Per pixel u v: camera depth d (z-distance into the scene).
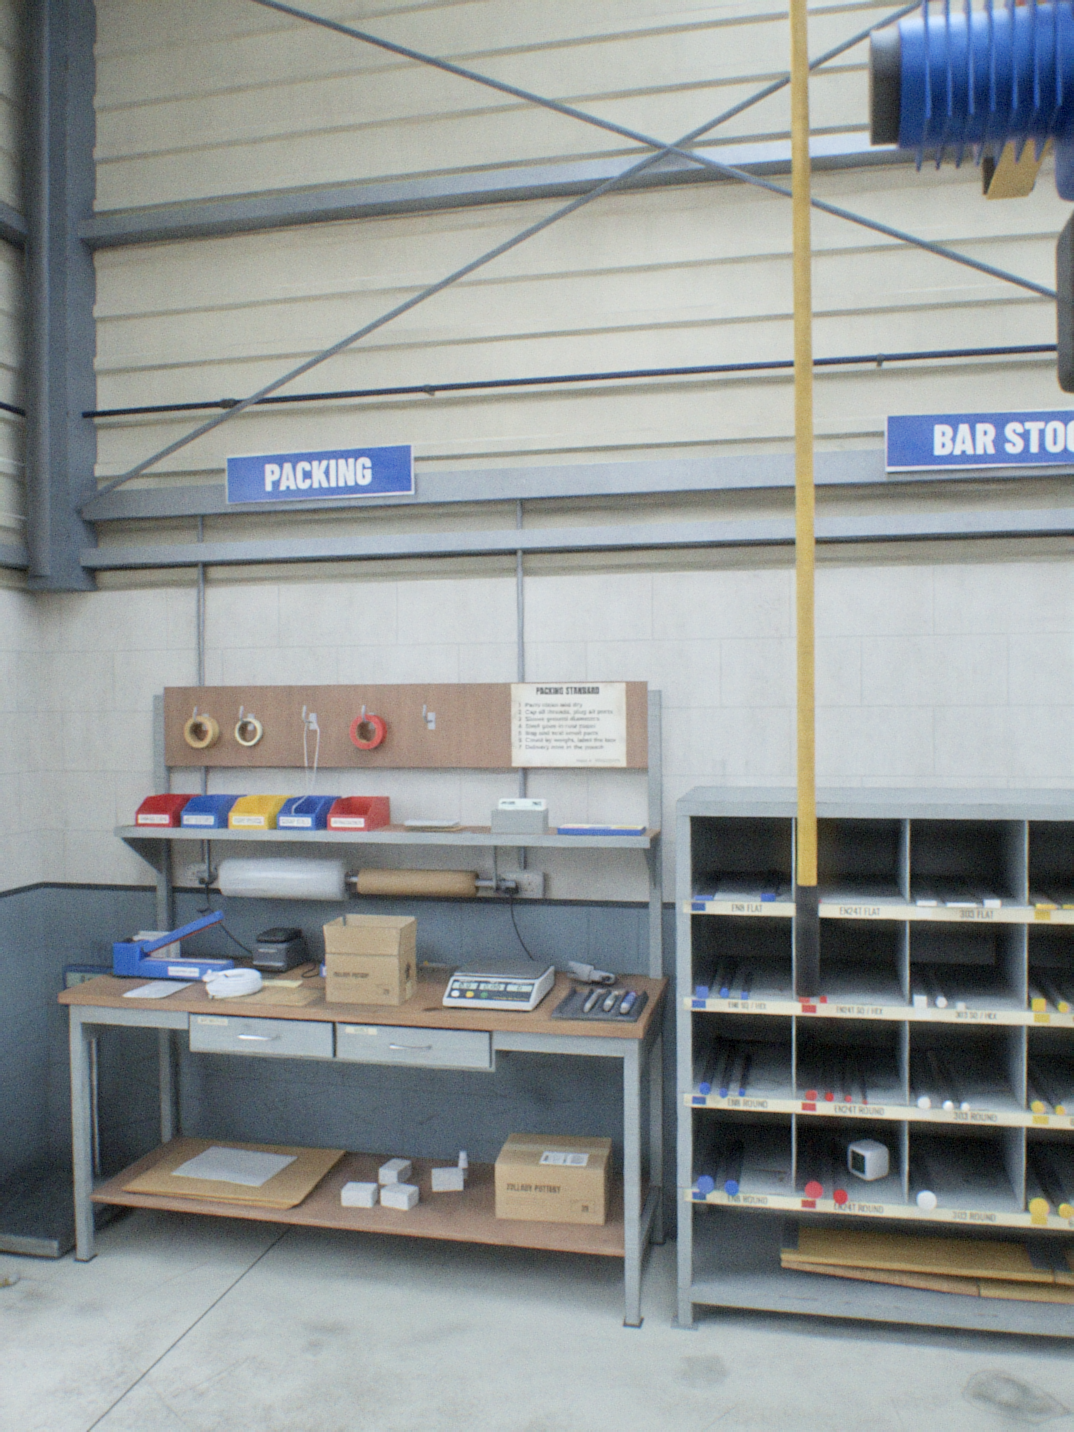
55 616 4.492
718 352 3.938
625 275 4.003
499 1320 3.482
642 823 4.001
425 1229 3.610
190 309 4.356
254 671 4.310
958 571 3.755
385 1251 3.929
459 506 4.130
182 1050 4.409
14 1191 4.217
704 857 3.908
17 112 4.413
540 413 4.079
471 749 4.082
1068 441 3.580
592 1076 4.057
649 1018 3.516
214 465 4.338
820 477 3.773
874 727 3.824
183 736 4.328
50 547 4.310
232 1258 3.880
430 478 4.065
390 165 4.162
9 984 4.333
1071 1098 3.304
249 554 4.207
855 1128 3.852
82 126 4.356
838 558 3.852
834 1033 3.861
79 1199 3.848
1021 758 3.724
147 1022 3.776
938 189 3.769
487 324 4.097
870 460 3.737
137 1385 3.143
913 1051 3.770
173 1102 4.388
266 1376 3.190
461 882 3.936
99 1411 3.023
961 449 3.651
